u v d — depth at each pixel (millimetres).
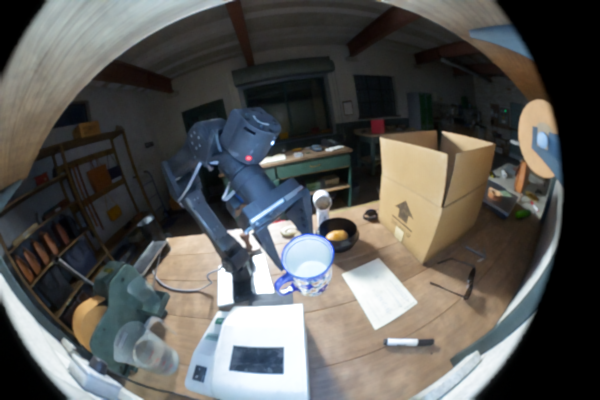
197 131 246
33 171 572
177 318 381
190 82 2995
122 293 305
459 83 2639
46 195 772
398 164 445
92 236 1412
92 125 1357
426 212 351
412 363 139
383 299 328
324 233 629
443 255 350
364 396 121
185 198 446
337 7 1350
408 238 441
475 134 2899
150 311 329
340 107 3060
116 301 272
